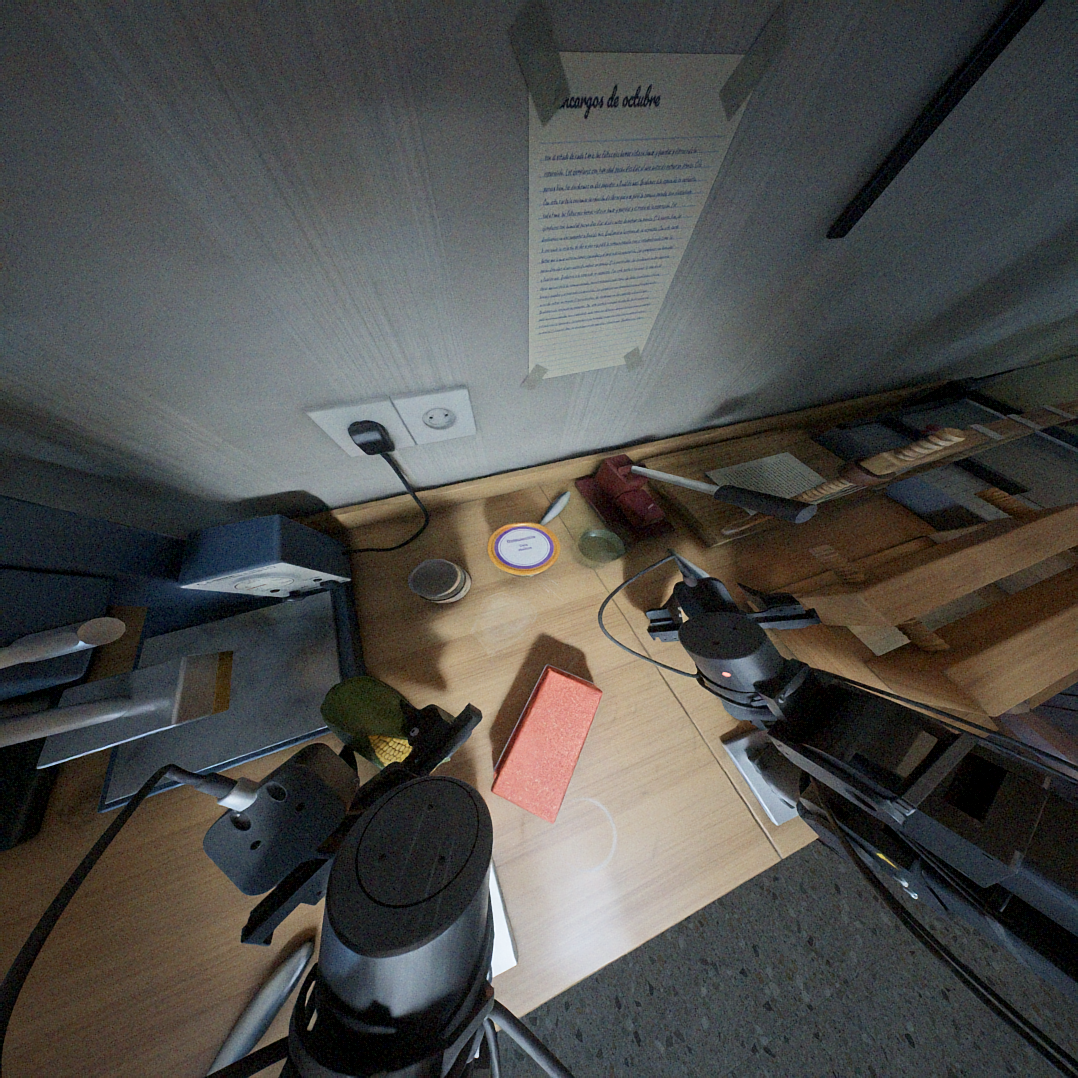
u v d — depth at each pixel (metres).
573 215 0.198
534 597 0.423
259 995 0.226
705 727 0.340
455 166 0.162
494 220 0.189
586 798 0.302
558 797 0.271
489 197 0.178
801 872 0.822
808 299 0.337
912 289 0.376
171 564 0.274
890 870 0.200
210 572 0.267
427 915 0.092
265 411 0.266
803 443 0.589
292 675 0.329
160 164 0.135
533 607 0.414
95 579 0.218
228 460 0.305
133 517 0.340
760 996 0.705
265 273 0.180
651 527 0.481
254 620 0.362
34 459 0.244
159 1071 0.213
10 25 0.102
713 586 0.268
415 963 0.085
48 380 0.197
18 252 0.146
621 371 0.356
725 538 0.453
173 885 0.262
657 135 0.175
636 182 0.192
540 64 0.140
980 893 0.165
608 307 0.270
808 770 0.182
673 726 0.340
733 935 0.755
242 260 0.172
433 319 0.235
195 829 0.282
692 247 0.243
